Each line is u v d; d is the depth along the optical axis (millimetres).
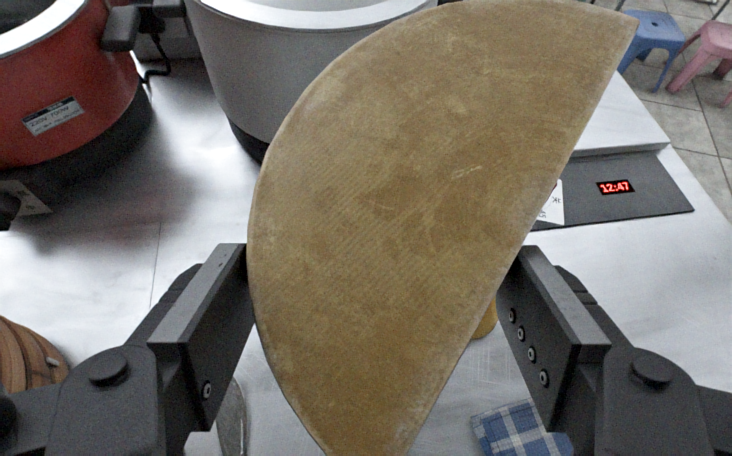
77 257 434
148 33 546
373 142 99
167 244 451
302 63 360
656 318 447
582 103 100
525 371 86
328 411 80
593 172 554
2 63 344
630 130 584
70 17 373
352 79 106
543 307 77
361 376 81
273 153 100
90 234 450
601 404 55
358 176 96
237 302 90
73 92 403
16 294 408
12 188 413
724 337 440
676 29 1778
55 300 407
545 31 109
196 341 69
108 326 397
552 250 485
